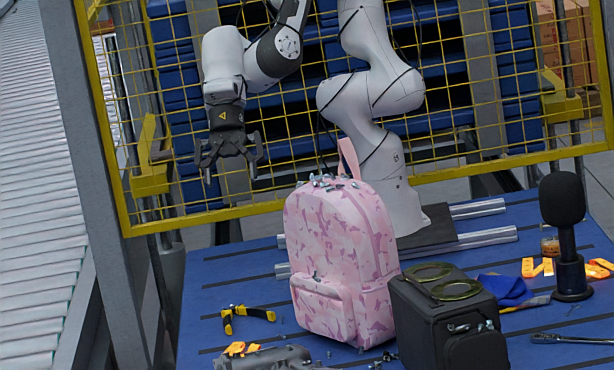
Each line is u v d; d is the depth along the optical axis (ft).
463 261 10.434
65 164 17.491
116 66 12.735
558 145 21.562
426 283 8.485
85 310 12.231
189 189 12.427
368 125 10.693
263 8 13.714
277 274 10.740
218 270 11.196
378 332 9.057
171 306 14.610
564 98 13.053
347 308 9.052
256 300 10.405
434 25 13.904
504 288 9.459
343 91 10.598
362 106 10.596
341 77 10.676
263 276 10.876
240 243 11.755
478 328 8.046
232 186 12.303
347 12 10.702
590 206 18.583
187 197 12.445
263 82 9.810
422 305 8.168
